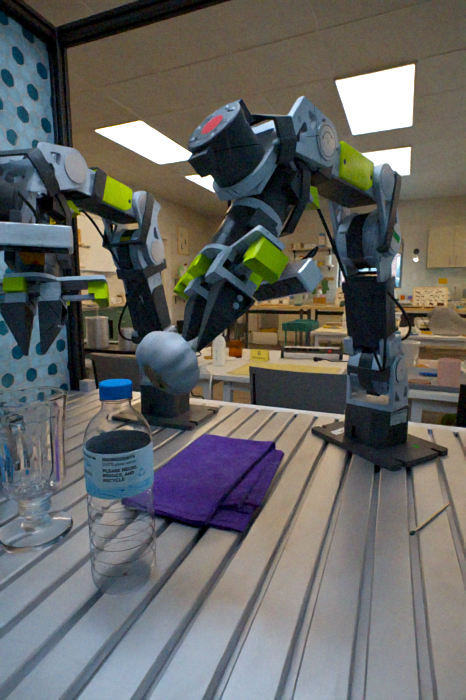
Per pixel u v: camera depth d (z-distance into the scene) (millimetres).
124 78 3115
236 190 360
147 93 3349
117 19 821
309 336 5961
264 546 392
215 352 1864
